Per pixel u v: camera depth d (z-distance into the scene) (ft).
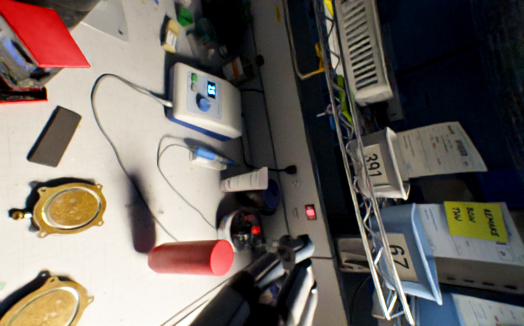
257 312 0.400
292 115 2.404
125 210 1.531
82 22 1.594
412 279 1.169
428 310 1.452
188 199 1.925
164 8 2.181
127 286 1.472
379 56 1.579
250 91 2.760
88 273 1.342
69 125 1.383
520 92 2.678
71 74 1.476
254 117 2.727
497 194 8.986
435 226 1.599
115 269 1.437
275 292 2.154
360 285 2.177
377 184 1.244
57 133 1.336
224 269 1.213
